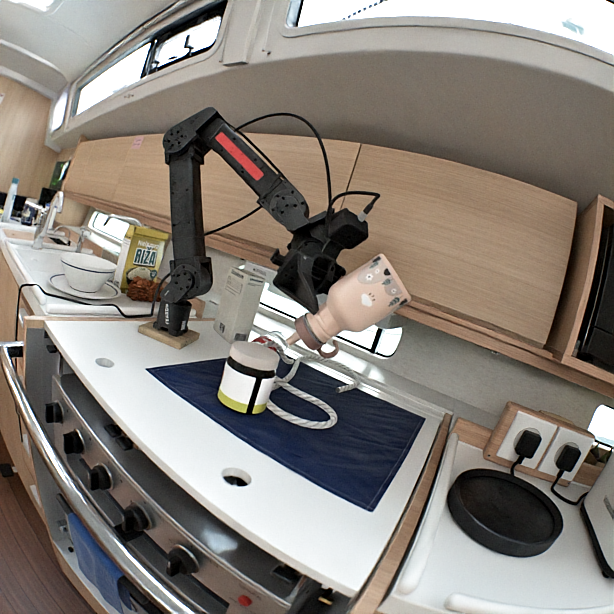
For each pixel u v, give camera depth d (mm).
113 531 208
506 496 329
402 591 178
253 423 416
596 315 417
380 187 719
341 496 312
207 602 293
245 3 612
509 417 454
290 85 702
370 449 434
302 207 545
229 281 745
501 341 590
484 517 280
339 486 330
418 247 677
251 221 879
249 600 237
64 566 487
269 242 849
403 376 858
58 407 409
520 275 573
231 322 708
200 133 557
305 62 607
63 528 505
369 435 478
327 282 492
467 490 338
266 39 631
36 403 457
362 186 739
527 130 485
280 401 510
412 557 215
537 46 325
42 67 1305
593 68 273
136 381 408
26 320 418
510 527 259
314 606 618
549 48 313
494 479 374
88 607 476
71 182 1551
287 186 547
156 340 577
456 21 389
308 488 314
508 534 246
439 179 657
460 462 447
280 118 855
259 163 550
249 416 431
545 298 545
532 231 560
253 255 875
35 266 696
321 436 437
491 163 635
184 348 591
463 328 629
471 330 621
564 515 296
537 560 209
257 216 871
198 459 305
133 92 1013
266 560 275
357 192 476
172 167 566
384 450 440
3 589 284
